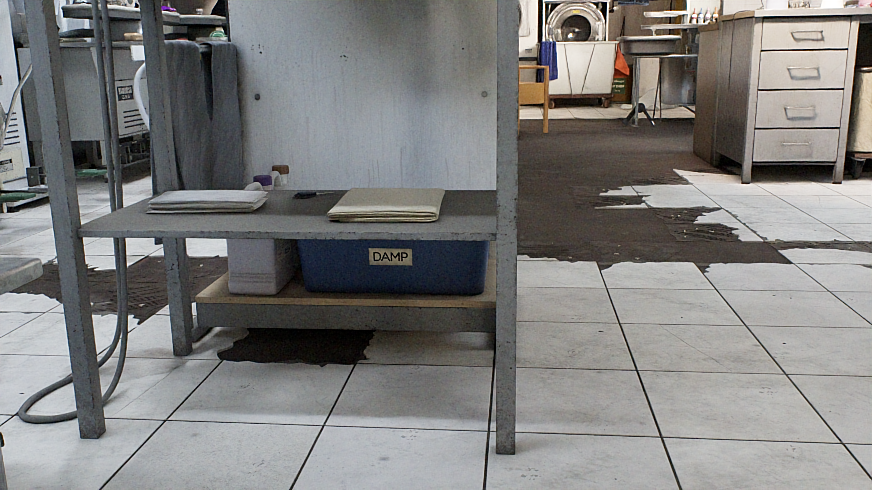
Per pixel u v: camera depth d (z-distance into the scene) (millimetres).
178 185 1994
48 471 1447
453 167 2395
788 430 1552
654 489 1353
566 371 1854
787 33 4108
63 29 4717
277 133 2429
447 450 1498
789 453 1464
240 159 2389
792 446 1490
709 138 5101
